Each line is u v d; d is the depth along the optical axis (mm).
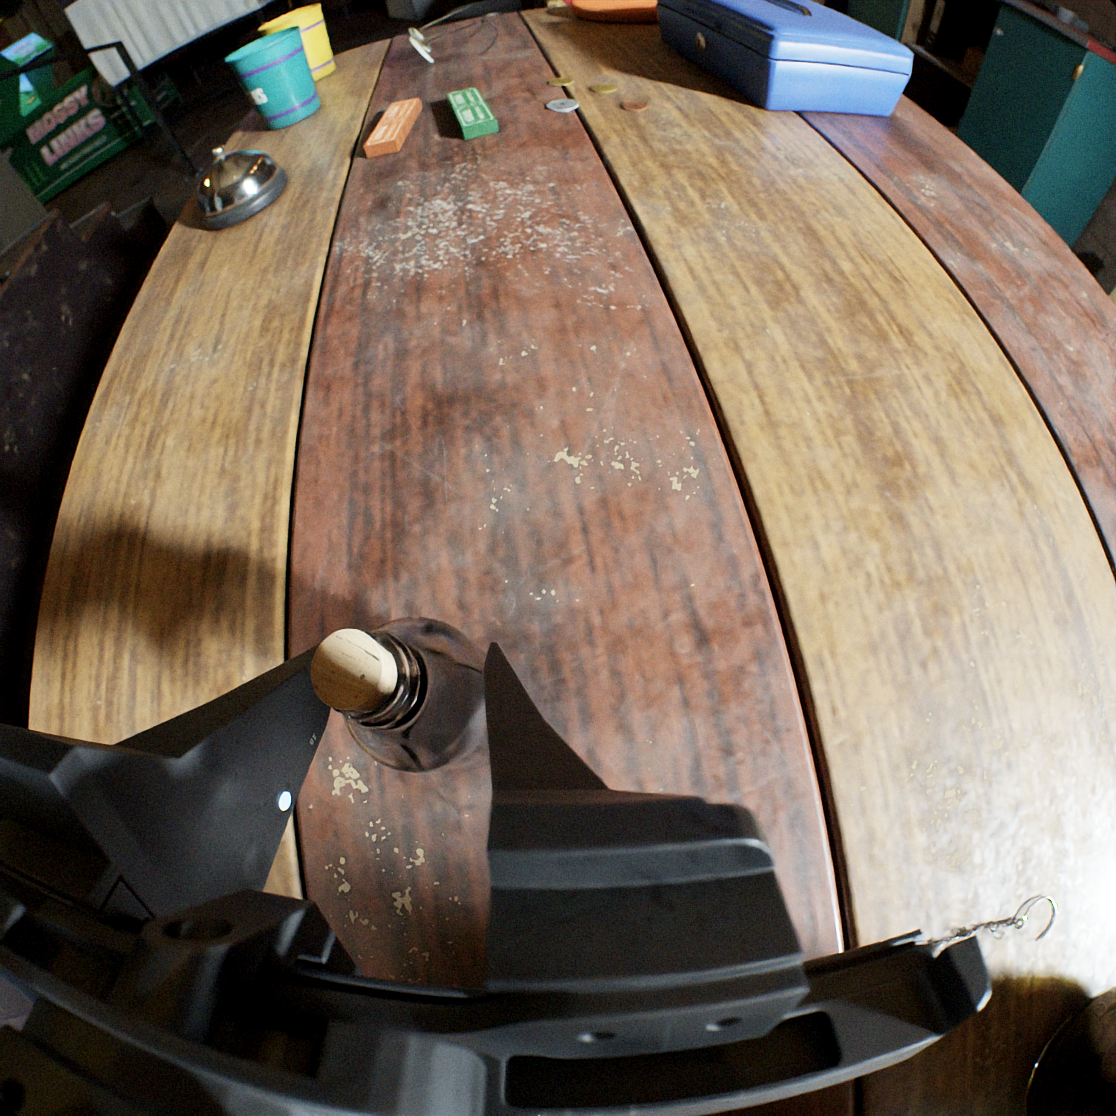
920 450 207
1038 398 213
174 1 1590
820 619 185
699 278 256
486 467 222
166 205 1979
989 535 189
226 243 330
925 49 1151
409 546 211
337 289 281
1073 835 135
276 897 51
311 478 230
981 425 209
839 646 180
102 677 202
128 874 52
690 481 211
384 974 149
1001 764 154
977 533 190
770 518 202
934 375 222
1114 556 176
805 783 164
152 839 59
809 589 189
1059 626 169
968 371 222
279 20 426
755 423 219
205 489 235
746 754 170
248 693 92
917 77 1330
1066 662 163
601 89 368
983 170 308
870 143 318
